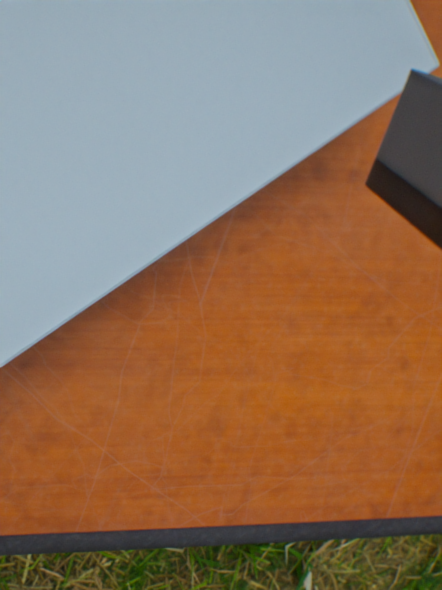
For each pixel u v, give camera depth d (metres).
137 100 0.267
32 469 0.331
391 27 0.278
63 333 0.325
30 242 0.269
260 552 1.212
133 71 0.266
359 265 0.342
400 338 0.350
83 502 0.337
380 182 0.076
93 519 0.339
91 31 0.261
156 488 0.342
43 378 0.326
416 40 0.281
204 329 0.335
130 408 0.334
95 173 0.269
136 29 0.264
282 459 0.350
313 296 0.341
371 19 0.277
